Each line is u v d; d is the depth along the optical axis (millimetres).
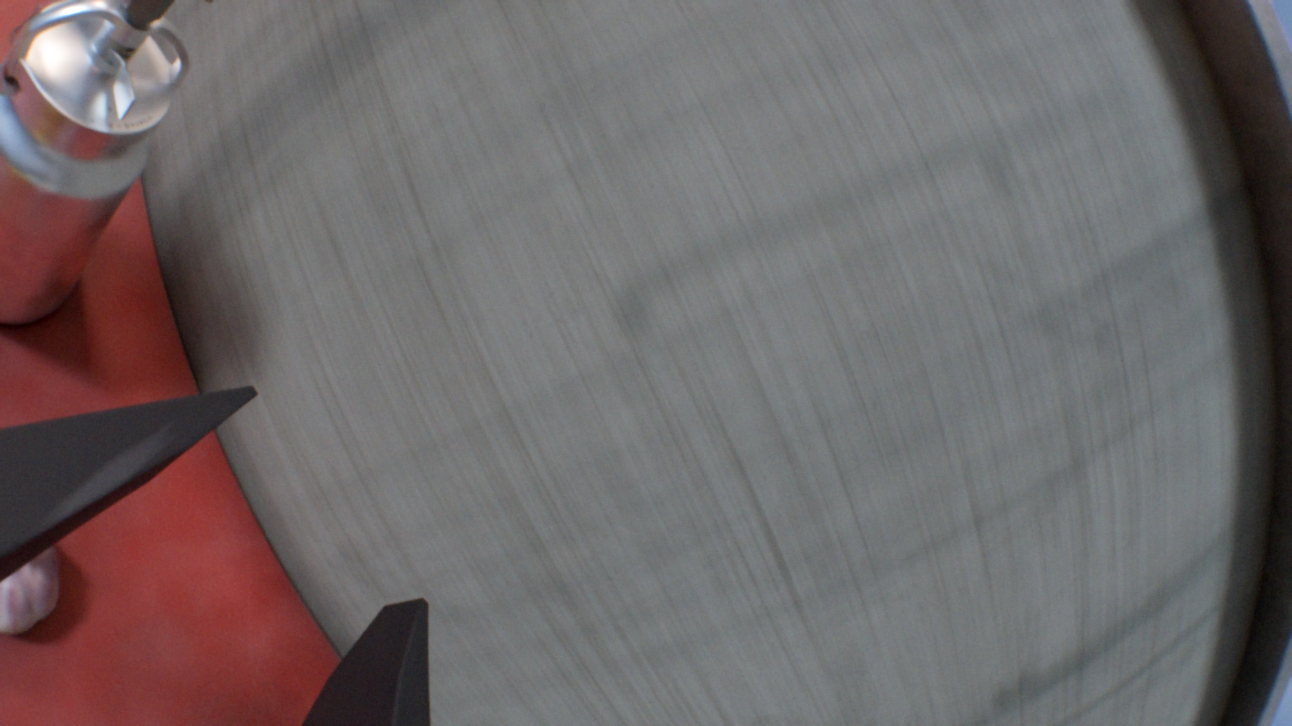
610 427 234
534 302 229
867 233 208
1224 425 192
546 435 238
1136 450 204
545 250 225
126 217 227
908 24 190
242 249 244
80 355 177
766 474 229
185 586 197
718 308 220
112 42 102
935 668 236
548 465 240
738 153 209
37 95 81
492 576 254
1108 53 174
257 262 244
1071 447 209
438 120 221
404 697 54
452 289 232
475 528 251
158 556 188
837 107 201
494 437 241
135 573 169
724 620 243
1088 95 181
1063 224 194
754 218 213
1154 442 201
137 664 145
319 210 235
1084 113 183
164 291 251
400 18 214
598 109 213
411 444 247
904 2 188
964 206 200
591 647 255
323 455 256
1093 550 215
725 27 201
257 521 269
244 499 266
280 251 241
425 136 223
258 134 233
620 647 253
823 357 218
